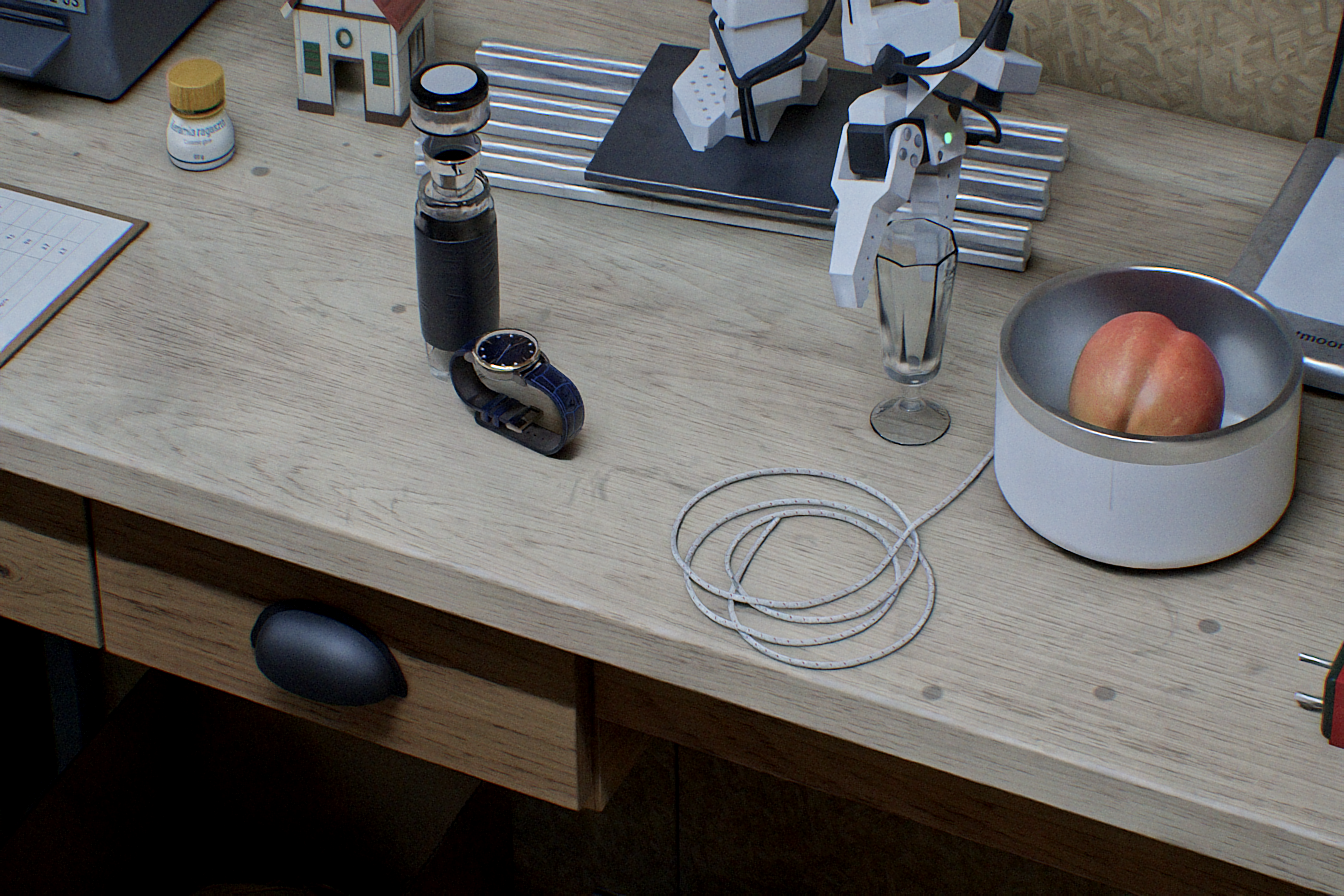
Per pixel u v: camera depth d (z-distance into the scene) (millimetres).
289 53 2327
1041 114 2246
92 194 2187
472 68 1950
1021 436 1858
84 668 2918
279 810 2743
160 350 2045
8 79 2305
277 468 1948
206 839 2791
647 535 1892
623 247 2126
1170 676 1788
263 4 2382
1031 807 1809
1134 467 1818
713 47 2150
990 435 1962
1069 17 2254
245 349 2044
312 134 2241
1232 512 1839
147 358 2038
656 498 1919
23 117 2265
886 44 1891
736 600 1839
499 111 2226
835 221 2120
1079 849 1806
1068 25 2257
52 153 2228
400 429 1976
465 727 1951
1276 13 2186
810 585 1854
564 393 1933
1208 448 1814
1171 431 1843
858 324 2054
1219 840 1717
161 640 2034
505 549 1884
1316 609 1831
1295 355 1871
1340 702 1729
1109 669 1794
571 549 1883
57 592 2058
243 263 2119
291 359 2035
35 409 1998
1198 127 2229
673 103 2193
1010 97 2264
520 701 1923
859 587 1850
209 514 1943
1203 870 1775
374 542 1894
